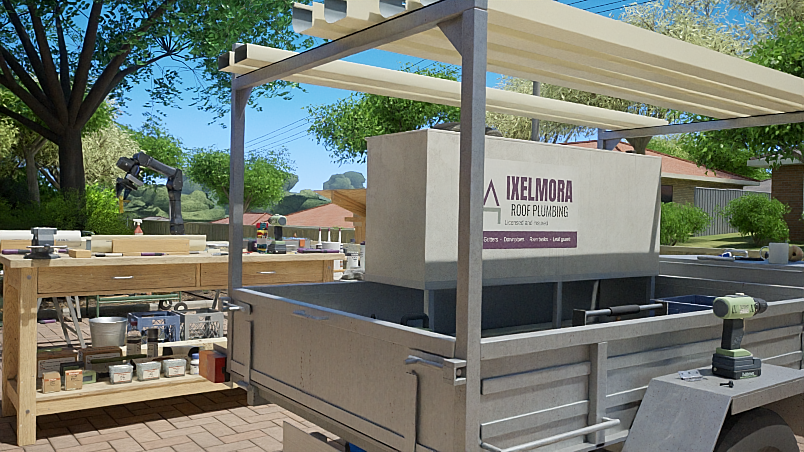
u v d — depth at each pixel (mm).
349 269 4800
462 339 1467
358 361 1803
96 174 22135
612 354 1808
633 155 3273
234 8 7845
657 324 1882
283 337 2149
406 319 2428
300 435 2038
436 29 1783
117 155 21916
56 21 12352
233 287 2466
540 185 2879
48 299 8104
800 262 3279
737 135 15116
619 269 3226
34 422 3204
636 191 3294
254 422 3620
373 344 1748
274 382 2183
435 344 1540
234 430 3486
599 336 1727
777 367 2041
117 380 3490
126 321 5317
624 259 3248
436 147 2532
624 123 3413
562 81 2414
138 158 3755
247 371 2337
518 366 1591
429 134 2511
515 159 2786
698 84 2415
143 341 5557
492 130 2876
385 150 2719
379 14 1745
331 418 1908
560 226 2962
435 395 1548
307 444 2003
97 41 14068
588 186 3073
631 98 2717
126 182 3699
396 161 2659
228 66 2279
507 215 2764
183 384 3645
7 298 3614
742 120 3123
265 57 2199
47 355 3644
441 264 2559
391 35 1689
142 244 3575
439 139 2540
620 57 2132
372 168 2791
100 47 13818
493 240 2720
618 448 1814
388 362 1695
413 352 1598
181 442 3277
